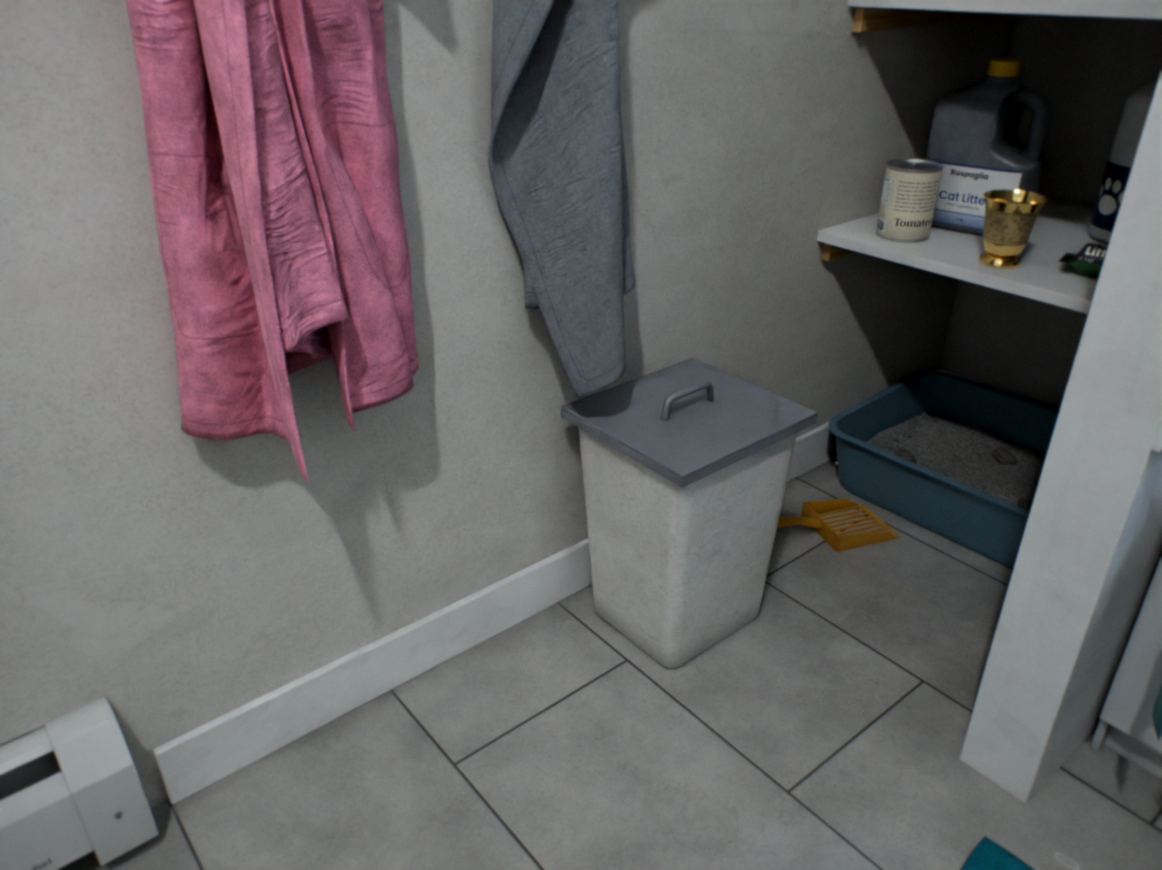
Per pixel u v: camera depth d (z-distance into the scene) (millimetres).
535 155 1032
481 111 1014
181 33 721
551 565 1375
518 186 1051
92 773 946
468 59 979
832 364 1699
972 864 1006
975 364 1921
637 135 1174
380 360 928
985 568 1495
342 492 1089
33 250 785
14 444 835
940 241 1441
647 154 1198
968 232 1472
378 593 1188
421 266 1040
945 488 1517
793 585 1457
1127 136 1351
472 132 1016
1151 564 1029
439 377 1117
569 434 1307
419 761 1146
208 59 715
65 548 901
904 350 1858
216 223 806
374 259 873
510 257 1117
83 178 789
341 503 1094
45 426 846
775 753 1155
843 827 1059
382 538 1156
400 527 1169
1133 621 1084
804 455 1737
